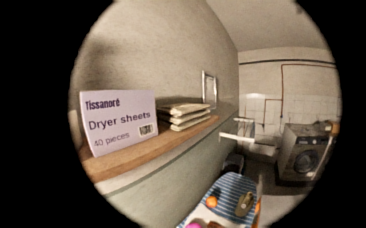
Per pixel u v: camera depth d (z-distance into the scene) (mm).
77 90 85
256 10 576
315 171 490
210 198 371
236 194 421
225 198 402
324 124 539
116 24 135
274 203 248
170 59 347
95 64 122
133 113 134
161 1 236
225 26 937
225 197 410
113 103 102
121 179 166
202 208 336
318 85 839
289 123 1186
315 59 787
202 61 561
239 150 1876
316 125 835
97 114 78
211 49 666
